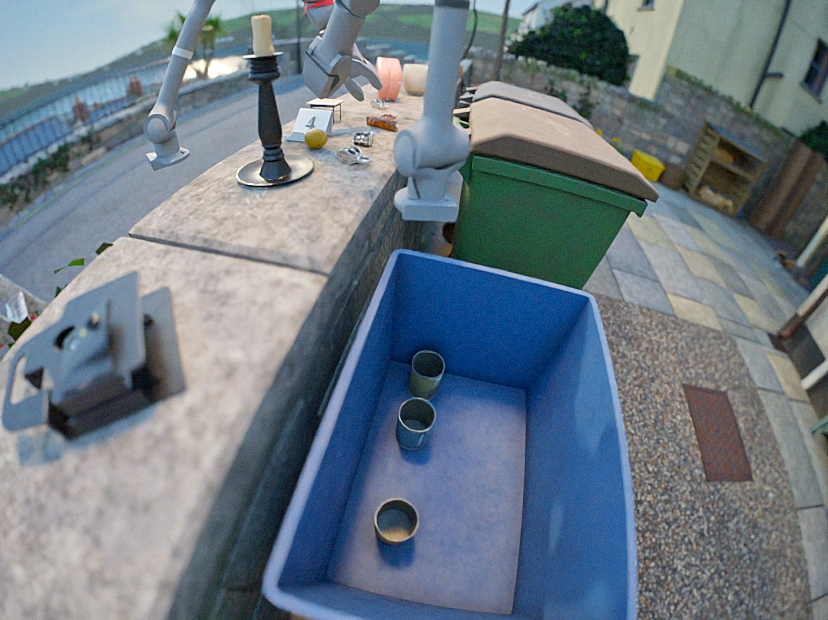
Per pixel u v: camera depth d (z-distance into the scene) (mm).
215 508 225
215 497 225
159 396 262
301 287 386
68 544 153
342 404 395
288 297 373
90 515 176
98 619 123
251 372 299
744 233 3452
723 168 3702
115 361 226
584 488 407
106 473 205
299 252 430
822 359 1318
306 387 484
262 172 584
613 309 1845
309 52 545
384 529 555
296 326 353
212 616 245
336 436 394
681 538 903
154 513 195
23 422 177
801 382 1466
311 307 379
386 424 715
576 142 695
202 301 358
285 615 518
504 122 703
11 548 126
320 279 407
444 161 470
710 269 2416
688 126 3535
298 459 489
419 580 492
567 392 564
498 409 760
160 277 382
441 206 495
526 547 510
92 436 223
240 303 361
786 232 3794
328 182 585
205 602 239
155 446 233
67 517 167
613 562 280
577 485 429
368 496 601
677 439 1232
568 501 437
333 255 438
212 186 563
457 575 501
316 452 339
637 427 1284
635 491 1071
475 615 391
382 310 551
